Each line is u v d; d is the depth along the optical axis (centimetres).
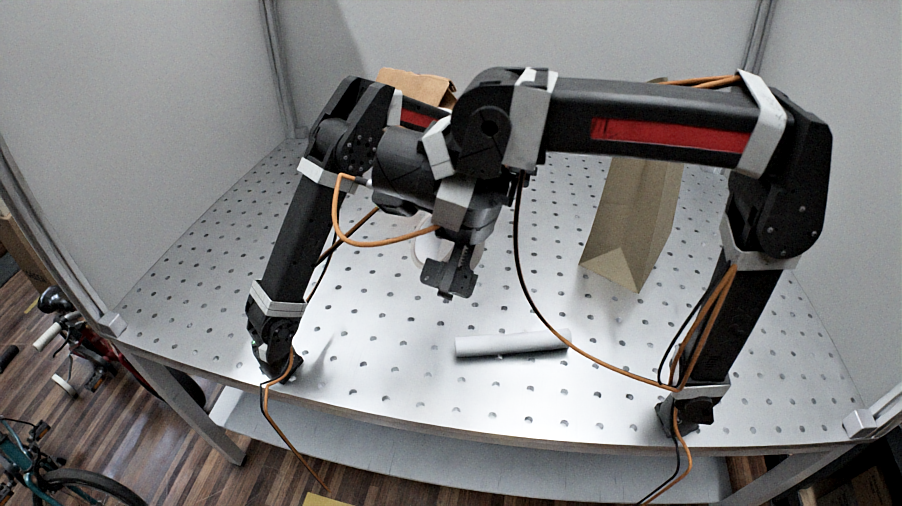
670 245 79.6
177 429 115.9
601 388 54.1
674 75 95.2
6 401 112.8
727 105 21.8
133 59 63.2
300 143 126.2
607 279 72.1
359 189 99.9
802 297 64.9
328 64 113.7
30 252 132.3
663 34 89.0
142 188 72.6
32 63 42.0
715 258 75.7
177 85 77.3
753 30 79.4
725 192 98.0
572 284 71.4
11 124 40.9
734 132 22.3
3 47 36.2
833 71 55.3
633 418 49.8
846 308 52.6
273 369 54.0
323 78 117.0
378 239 83.3
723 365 36.2
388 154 31.5
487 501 101.5
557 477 85.4
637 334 61.5
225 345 61.4
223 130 97.1
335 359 61.0
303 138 128.6
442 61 107.7
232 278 74.5
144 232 74.7
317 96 121.5
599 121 25.1
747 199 26.6
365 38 106.6
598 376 55.8
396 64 110.6
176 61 75.2
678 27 86.6
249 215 92.5
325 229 49.7
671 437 46.7
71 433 108.0
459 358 59.6
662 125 23.8
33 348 137.5
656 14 86.1
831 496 68.9
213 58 87.2
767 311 62.9
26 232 45.7
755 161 22.8
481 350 57.8
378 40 106.5
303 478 106.6
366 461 90.3
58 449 101.8
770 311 62.8
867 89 46.6
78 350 114.5
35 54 42.1
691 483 79.3
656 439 46.8
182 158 83.6
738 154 23.1
